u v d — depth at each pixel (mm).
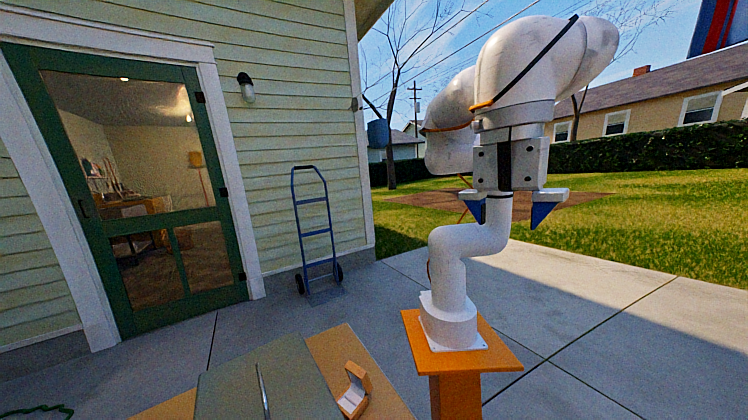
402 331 1682
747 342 1463
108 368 1707
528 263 2497
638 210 3838
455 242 532
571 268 2332
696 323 1600
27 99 1614
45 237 1712
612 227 3219
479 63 289
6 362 1733
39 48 1609
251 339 1779
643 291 1927
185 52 1861
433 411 696
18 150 1611
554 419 1101
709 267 2153
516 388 1236
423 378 1322
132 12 1738
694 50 691
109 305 1904
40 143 1653
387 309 1944
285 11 2117
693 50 692
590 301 1845
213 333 1912
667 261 2318
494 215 530
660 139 7278
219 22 1930
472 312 574
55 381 1675
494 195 523
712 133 6645
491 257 2712
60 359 1830
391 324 1764
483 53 282
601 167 8341
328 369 524
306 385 398
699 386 1230
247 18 2009
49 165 1679
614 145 8014
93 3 1667
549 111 267
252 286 2300
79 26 1643
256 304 2242
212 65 1939
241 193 2147
